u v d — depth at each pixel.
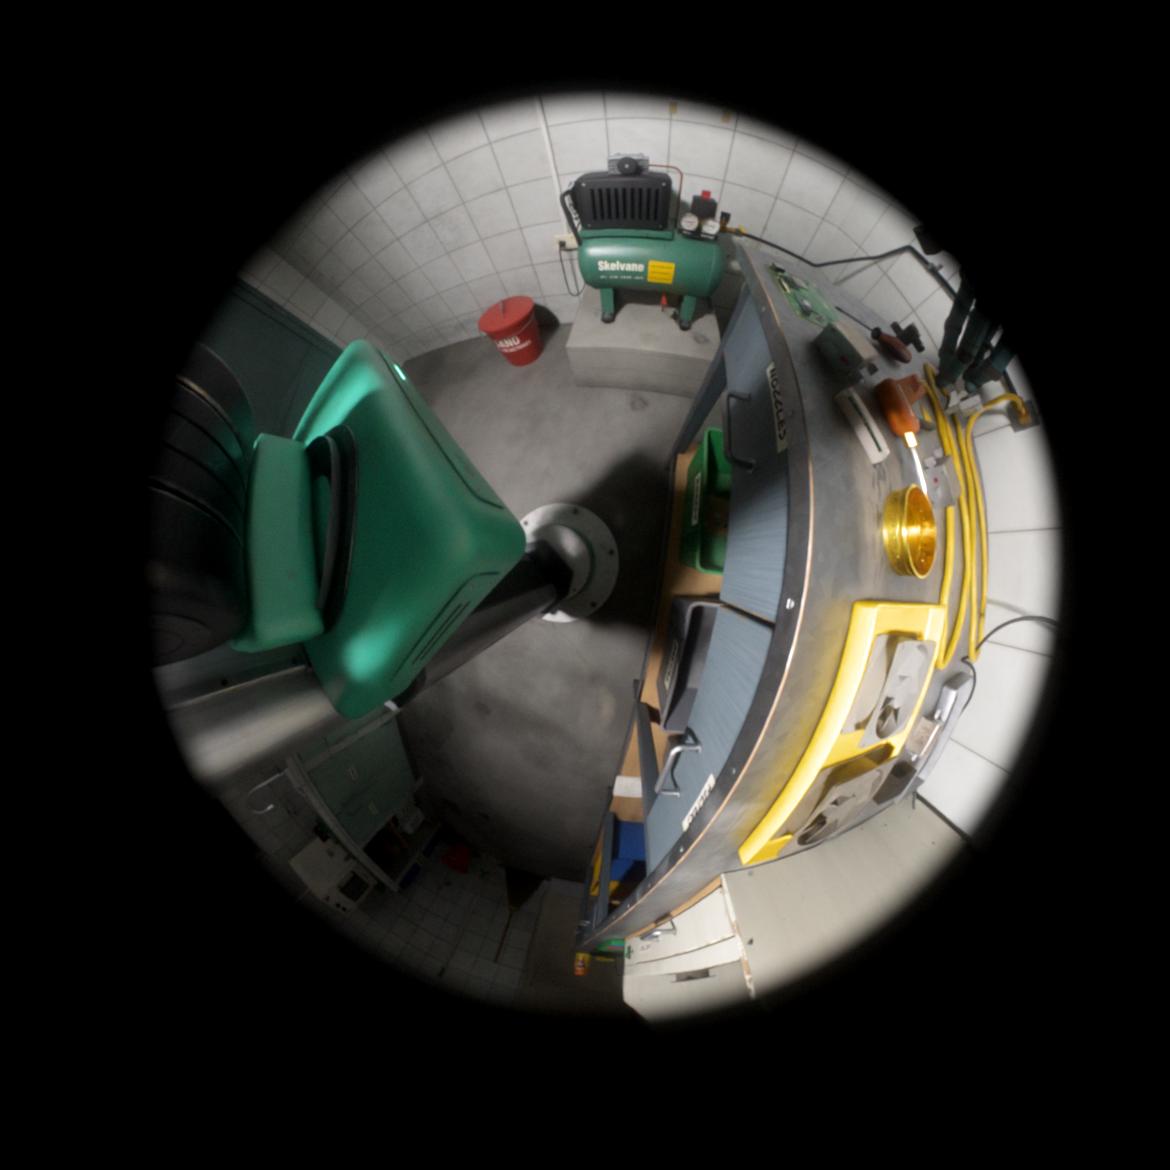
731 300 0.607
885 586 0.101
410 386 0.122
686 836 0.129
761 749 0.111
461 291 0.632
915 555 0.093
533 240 0.419
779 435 0.162
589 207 0.203
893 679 0.076
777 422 0.163
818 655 0.108
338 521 0.070
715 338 0.619
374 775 0.649
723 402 0.216
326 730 0.083
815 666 0.108
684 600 0.598
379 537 0.072
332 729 0.092
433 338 0.926
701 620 0.719
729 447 0.215
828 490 0.107
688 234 0.257
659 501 0.902
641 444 0.907
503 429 0.967
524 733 0.962
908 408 0.071
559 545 0.794
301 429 0.089
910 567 0.080
